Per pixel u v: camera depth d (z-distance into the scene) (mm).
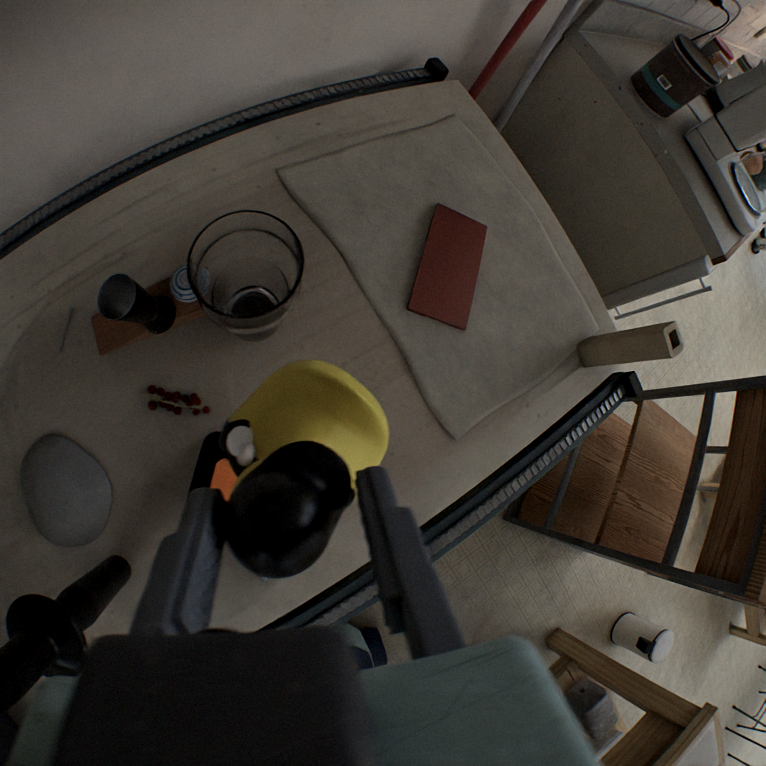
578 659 1235
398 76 526
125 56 283
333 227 449
